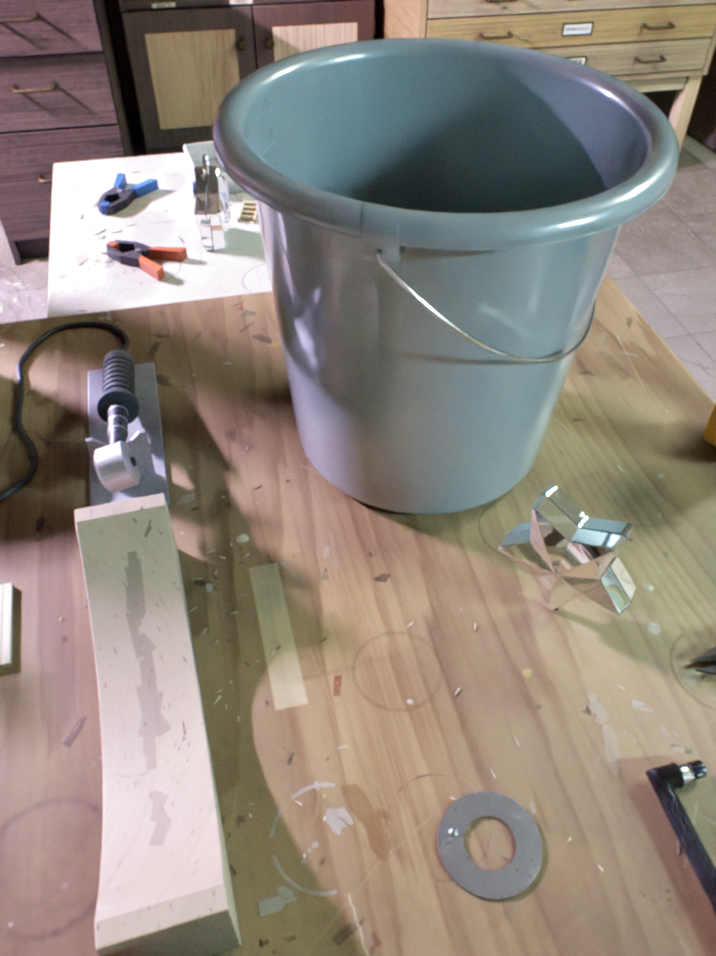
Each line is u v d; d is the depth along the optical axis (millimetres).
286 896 431
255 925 421
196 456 665
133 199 1009
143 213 990
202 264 911
